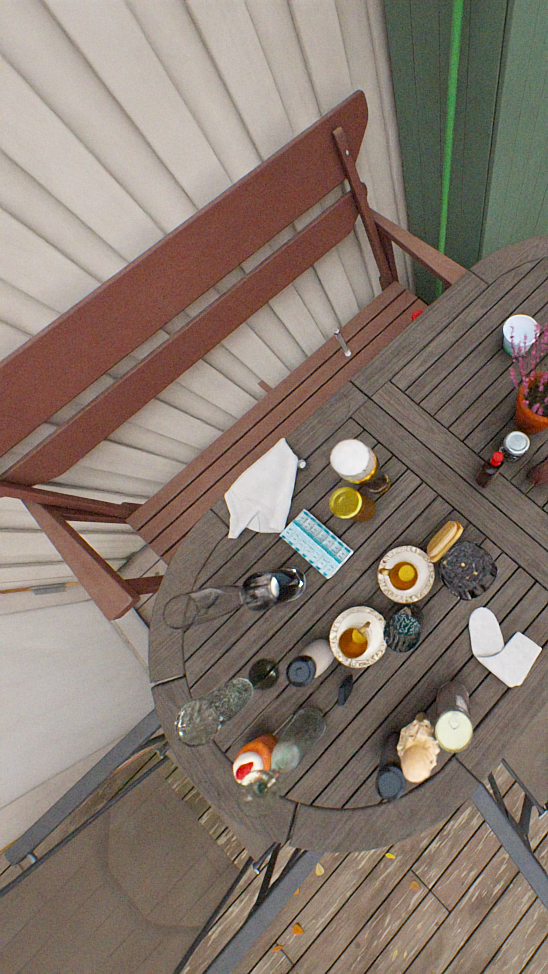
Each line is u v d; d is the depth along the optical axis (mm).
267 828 579
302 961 1143
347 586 659
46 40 488
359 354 1120
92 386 833
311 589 658
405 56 771
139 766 1262
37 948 594
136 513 1018
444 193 895
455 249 1150
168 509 1021
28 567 1054
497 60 656
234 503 686
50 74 509
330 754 601
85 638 1142
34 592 1115
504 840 672
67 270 657
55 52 500
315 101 783
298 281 1085
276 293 948
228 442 1061
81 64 523
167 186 694
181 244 729
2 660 928
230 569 667
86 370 751
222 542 678
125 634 1253
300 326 1200
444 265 956
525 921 1162
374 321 1145
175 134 639
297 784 592
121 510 997
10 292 633
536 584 657
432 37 703
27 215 585
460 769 595
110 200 635
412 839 1211
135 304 738
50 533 812
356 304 1338
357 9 724
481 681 632
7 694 884
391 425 724
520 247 812
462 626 642
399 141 991
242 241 808
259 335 1117
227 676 628
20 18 463
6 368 658
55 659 1028
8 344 668
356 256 1192
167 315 795
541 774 887
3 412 696
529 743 901
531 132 846
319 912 1170
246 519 668
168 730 610
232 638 641
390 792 508
